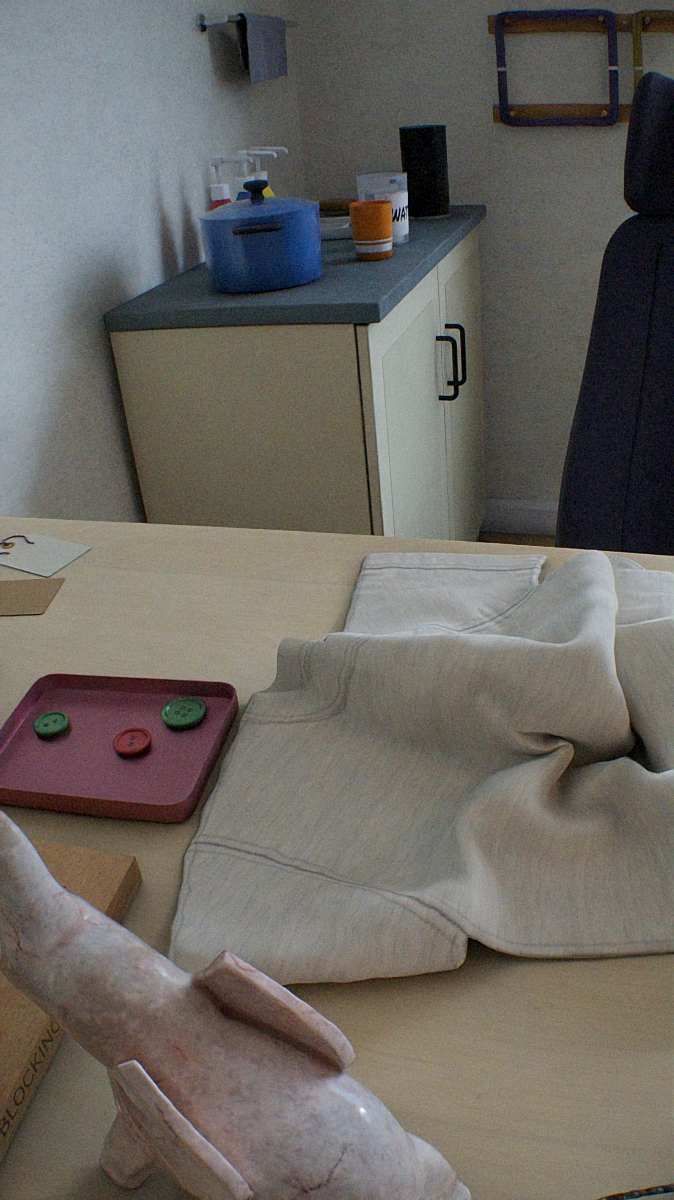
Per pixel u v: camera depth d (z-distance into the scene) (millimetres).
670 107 925
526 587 607
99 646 609
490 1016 350
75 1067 340
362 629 591
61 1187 294
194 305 1301
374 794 459
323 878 407
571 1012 347
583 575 552
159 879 428
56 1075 337
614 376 1127
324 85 1996
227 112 1685
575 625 467
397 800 454
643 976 357
